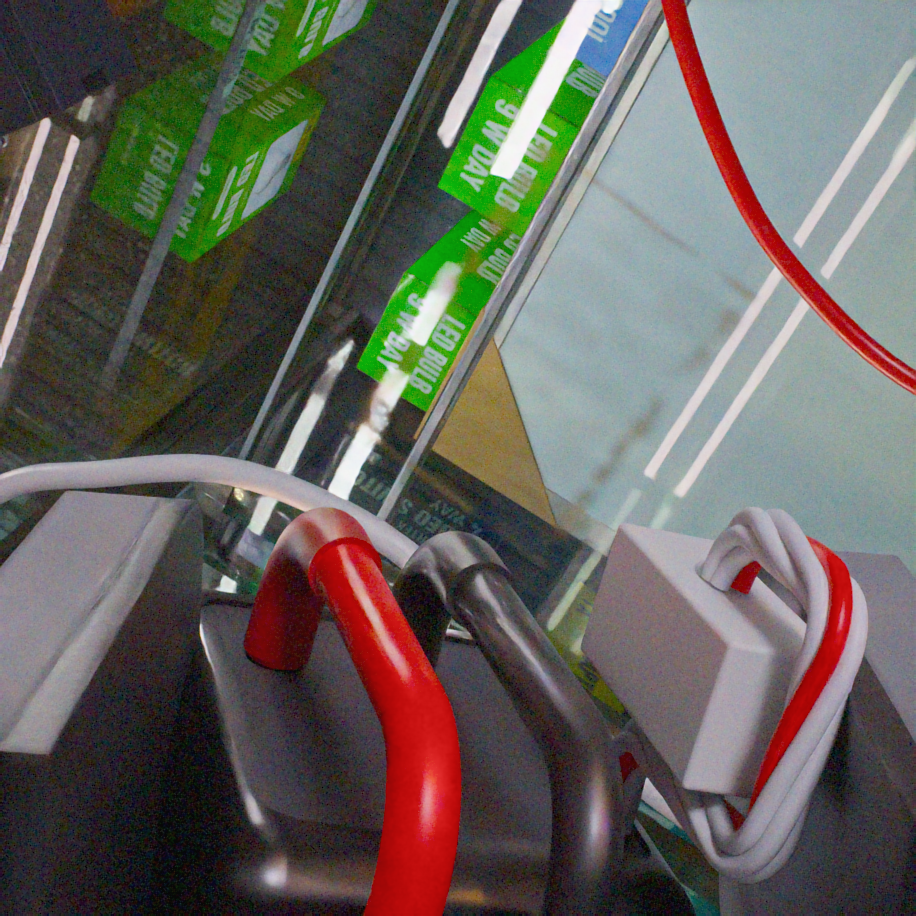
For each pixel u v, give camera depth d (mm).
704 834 80
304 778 88
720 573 84
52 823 65
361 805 87
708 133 278
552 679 81
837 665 74
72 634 74
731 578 84
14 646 73
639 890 87
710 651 79
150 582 83
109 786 76
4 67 288
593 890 74
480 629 88
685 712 80
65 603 78
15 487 360
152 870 90
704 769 79
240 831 82
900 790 66
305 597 98
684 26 272
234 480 340
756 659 78
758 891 91
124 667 77
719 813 80
